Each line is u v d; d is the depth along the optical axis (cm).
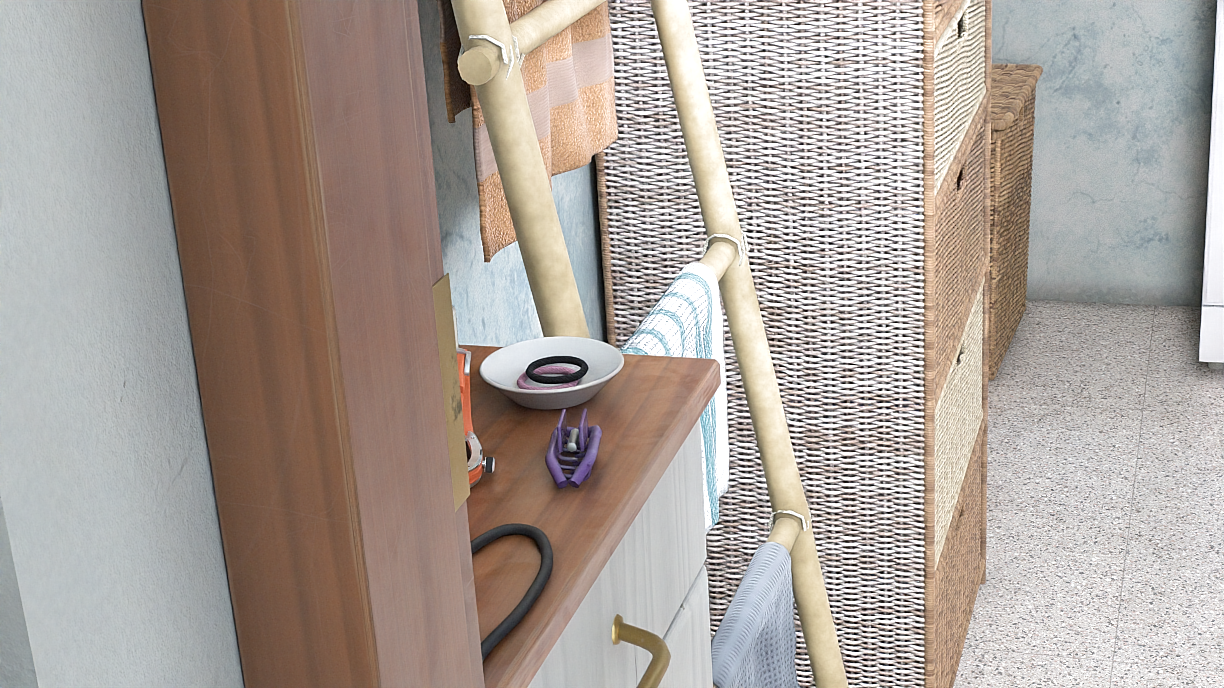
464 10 130.3
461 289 167.9
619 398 115.6
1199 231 345.3
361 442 52.5
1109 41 337.7
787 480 183.9
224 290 51.1
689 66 171.7
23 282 44.6
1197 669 234.9
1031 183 345.4
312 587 53.8
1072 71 341.5
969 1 211.1
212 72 48.8
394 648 55.4
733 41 190.9
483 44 130.8
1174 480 284.2
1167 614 247.8
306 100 48.4
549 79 156.2
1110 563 261.5
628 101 196.1
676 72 172.0
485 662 87.5
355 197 51.3
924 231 191.6
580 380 116.6
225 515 53.8
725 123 193.9
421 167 59.6
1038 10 339.4
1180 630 243.8
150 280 50.0
